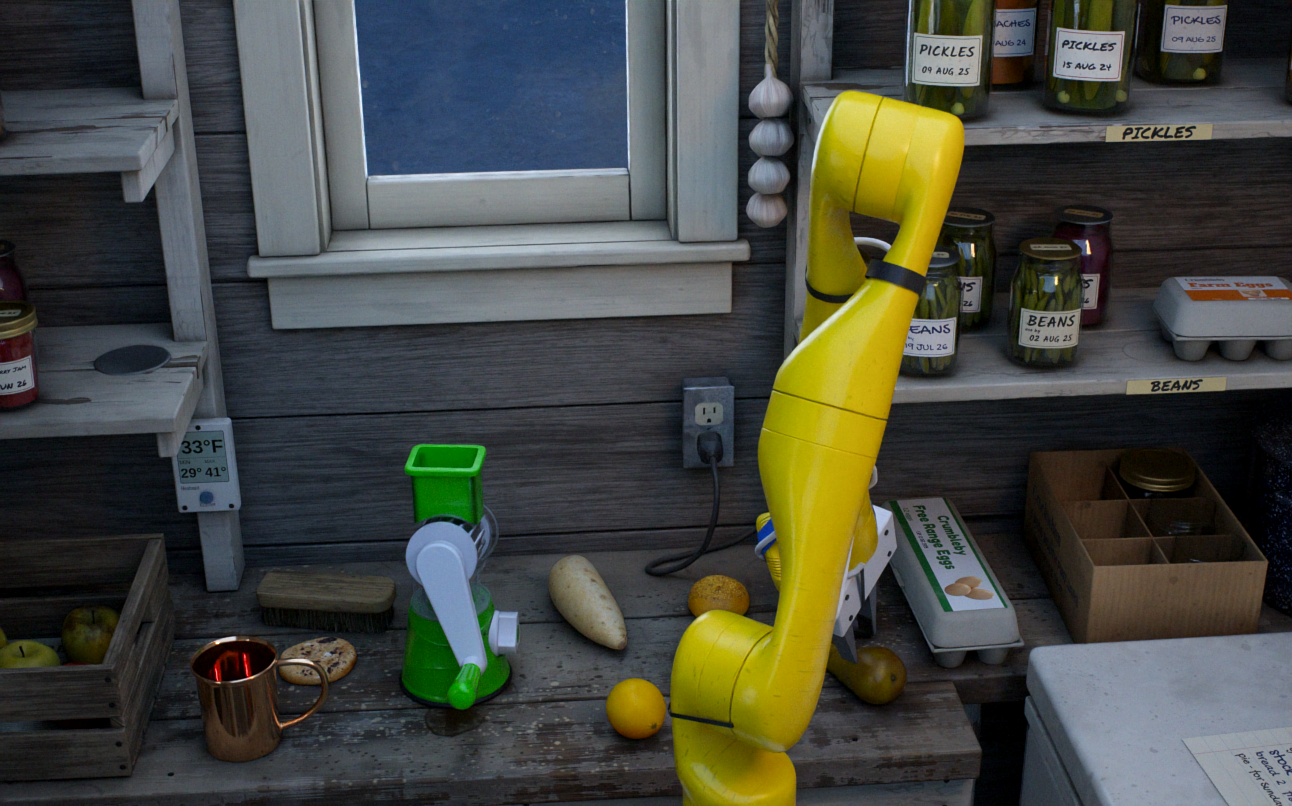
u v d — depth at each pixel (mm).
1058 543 2036
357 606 1997
